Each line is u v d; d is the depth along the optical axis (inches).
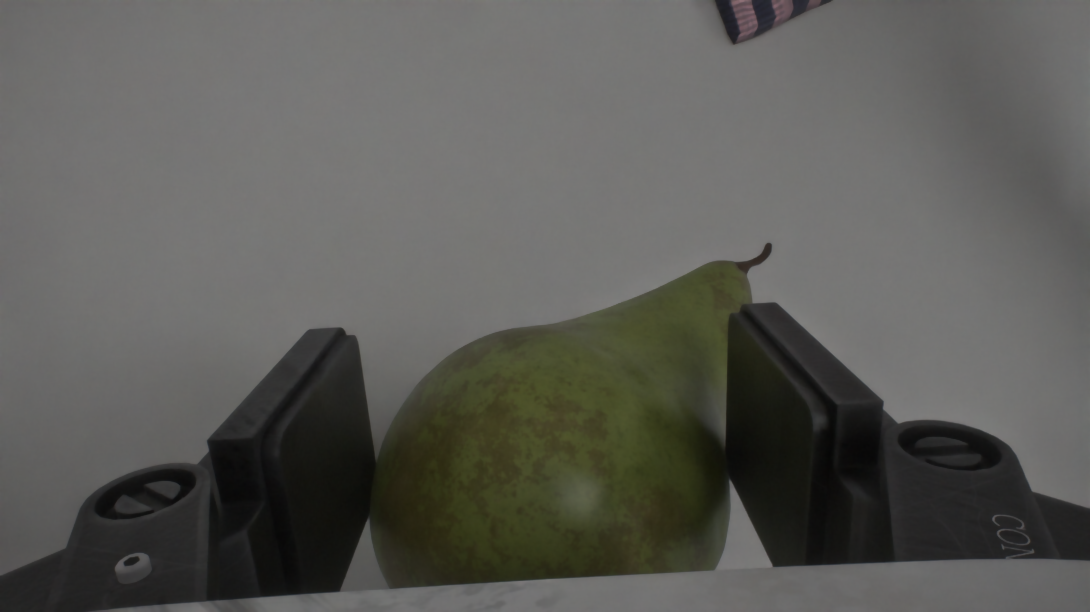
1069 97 13.30
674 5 8.83
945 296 11.77
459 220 7.61
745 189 9.54
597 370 4.25
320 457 3.70
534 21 7.92
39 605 2.57
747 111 9.49
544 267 8.13
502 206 7.84
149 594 2.27
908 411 11.45
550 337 4.51
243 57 6.52
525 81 7.90
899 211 11.10
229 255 6.55
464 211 7.63
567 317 8.31
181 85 6.29
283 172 6.74
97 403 6.11
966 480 2.62
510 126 7.84
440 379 4.45
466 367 4.36
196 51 6.34
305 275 6.88
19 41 5.73
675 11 8.84
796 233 10.04
